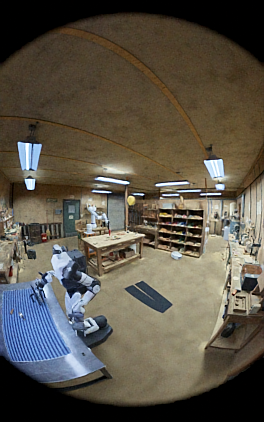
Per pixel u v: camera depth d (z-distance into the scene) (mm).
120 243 3160
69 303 852
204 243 4154
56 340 421
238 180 3382
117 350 810
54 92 593
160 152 2190
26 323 433
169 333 1082
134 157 2521
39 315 617
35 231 4272
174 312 1529
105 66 446
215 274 2495
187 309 1540
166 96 789
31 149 993
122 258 3553
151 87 695
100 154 2316
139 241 3865
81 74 483
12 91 288
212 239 5749
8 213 3154
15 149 1354
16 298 665
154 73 526
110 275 2860
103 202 7820
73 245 4917
